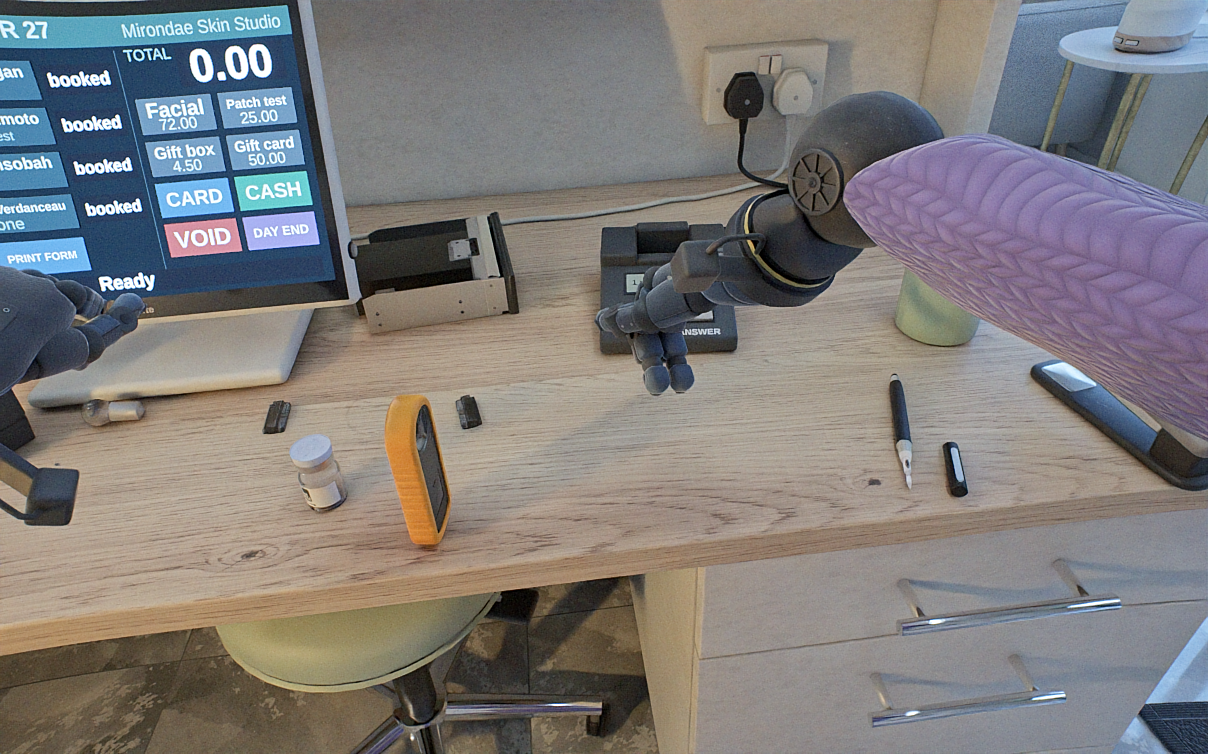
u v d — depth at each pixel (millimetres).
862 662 642
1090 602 554
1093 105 2497
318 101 596
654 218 906
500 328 723
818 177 334
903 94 976
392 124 927
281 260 623
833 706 680
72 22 565
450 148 951
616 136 965
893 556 562
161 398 656
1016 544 570
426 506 476
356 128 925
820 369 645
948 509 511
